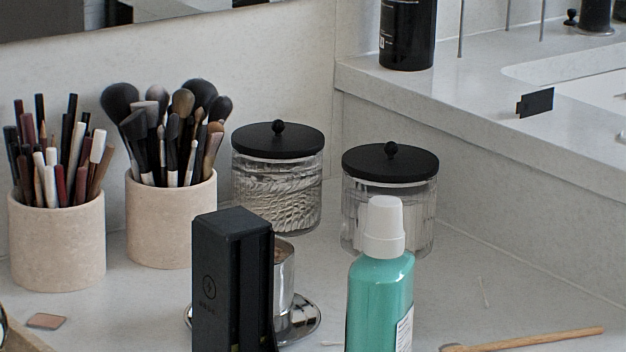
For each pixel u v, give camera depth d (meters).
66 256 1.509
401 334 1.226
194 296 1.307
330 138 1.843
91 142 1.533
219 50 1.696
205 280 1.285
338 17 1.791
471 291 1.554
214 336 1.290
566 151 1.523
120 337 1.432
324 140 1.679
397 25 1.753
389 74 1.759
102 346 1.413
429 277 1.584
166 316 1.478
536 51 1.873
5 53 1.529
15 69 1.542
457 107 1.646
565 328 1.477
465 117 1.637
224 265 1.253
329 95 1.820
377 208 1.201
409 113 1.713
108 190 1.660
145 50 1.634
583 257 1.556
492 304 1.525
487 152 1.643
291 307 1.446
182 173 1.599
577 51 1.879
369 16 1.822
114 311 1.485
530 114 1.619
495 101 1.669
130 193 1.576
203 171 1.580
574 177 1.521
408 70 1.770
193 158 1.549
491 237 1.666
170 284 1.550
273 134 1.686
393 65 1.772
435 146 1.713
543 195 1.586
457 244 1.672
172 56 1.659
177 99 1.586
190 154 1.547
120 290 1.532
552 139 1.549
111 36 1.602
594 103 1.930
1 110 1.546
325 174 1.856
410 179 1.578
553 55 1.858
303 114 1.804
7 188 1.579
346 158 1.618
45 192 1.500
